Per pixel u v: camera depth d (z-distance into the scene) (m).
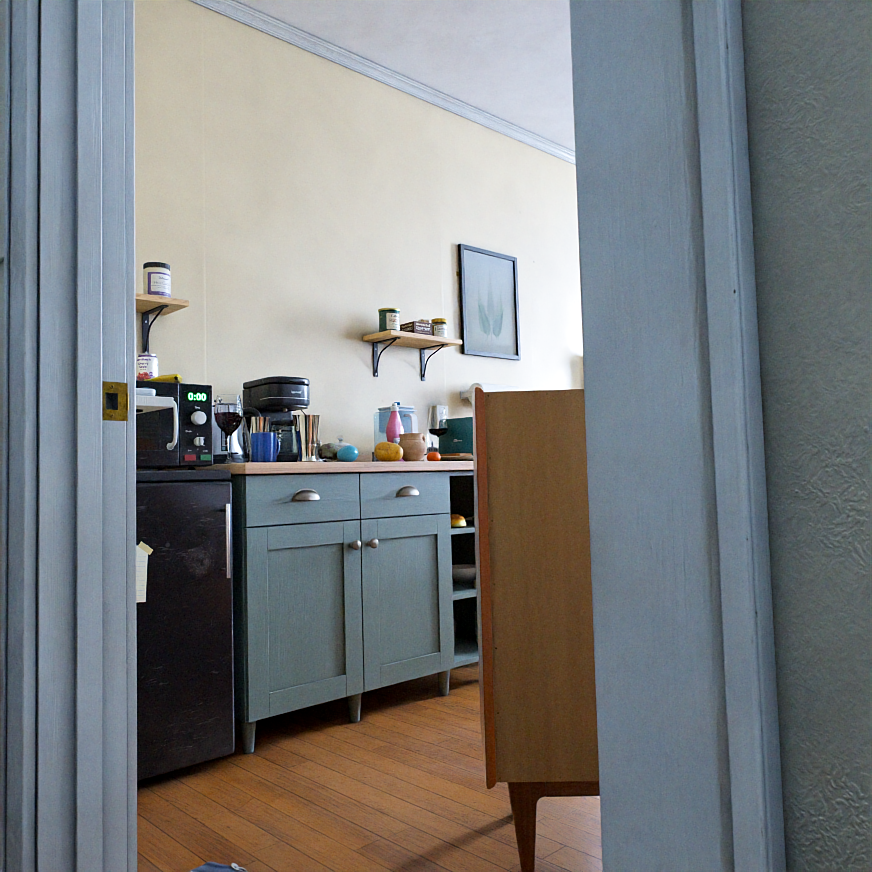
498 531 1.556
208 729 2.189
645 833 0.365
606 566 0.384
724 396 0.336
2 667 1.102
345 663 2.538
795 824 0.335
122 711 1.132
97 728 1.096
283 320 3.088
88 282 1.126
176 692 2.132
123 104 1.189
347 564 2.565
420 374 3.578
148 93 2.759
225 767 2.215
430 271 3.663
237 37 3.023
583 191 0.399
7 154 1.144
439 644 2.831
